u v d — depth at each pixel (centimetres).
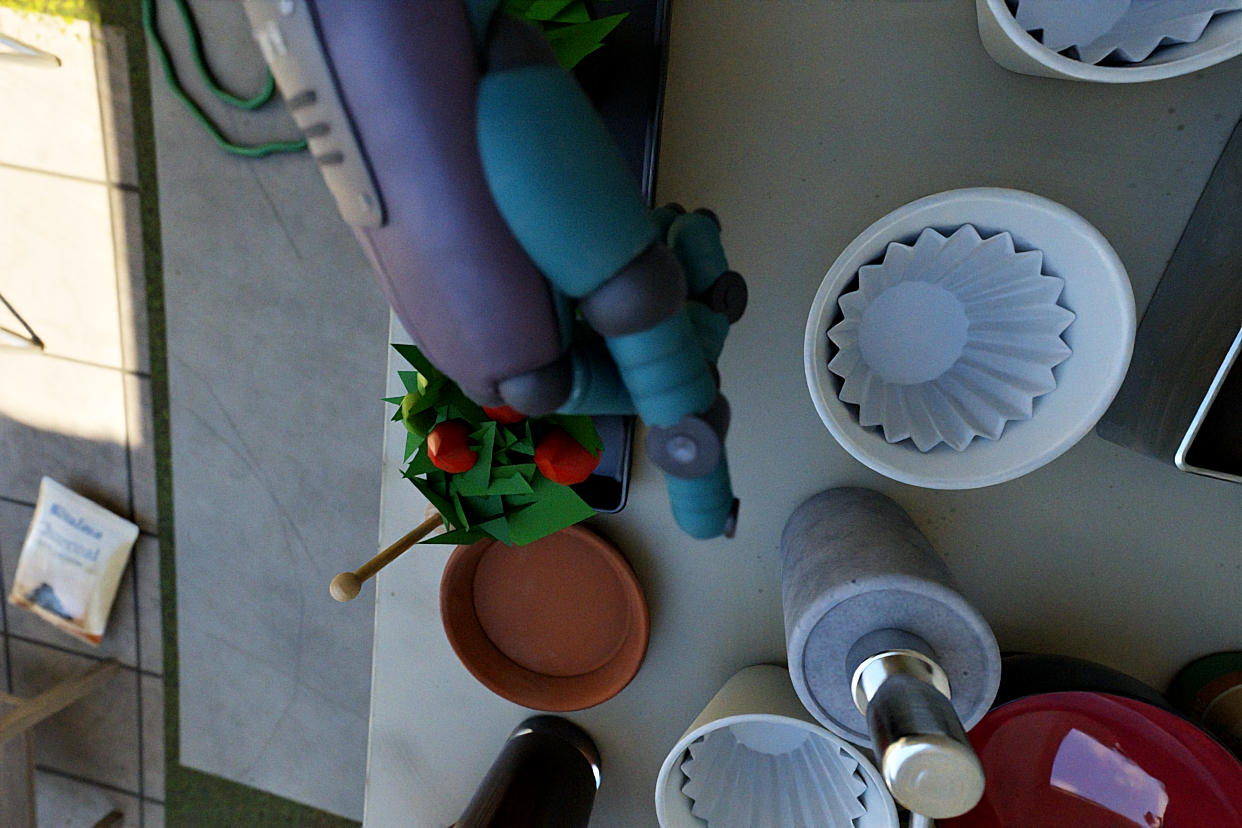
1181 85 24.3
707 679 34.4
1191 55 18.4
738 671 33.6
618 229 10.8
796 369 29.6
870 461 22.4
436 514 32.5
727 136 28.0
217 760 159.7
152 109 122.6
